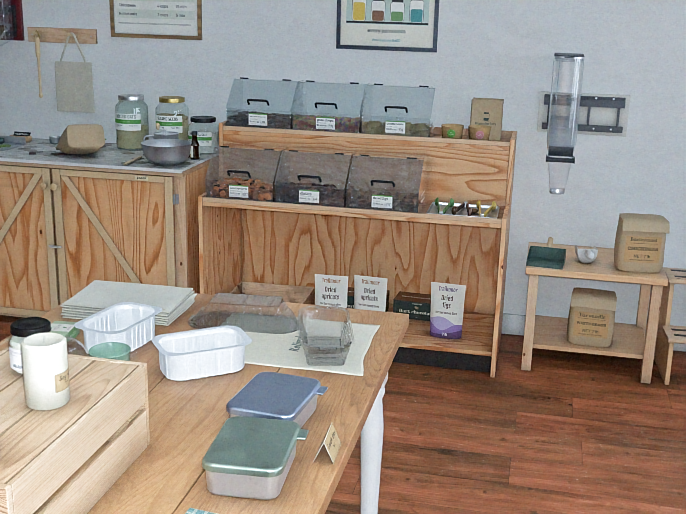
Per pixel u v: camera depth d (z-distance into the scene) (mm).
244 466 1391
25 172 4078
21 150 4271
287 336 2078
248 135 4079
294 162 4040
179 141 4112
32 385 1341
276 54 4237
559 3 3910
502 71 4036
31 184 4087
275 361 1935
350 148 3992
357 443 3251
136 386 1497
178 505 1394
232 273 4399
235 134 4091
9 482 1154
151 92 4421
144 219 4019
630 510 2868
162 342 1885
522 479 3036
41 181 4081
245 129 4074
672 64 3876
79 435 1317
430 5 4020
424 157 3855
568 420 3469
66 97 4466
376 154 3898
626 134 3992
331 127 4003
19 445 1249
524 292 4279
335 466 1515
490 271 4260
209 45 4296
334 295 4033
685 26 3826
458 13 4012
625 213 3811
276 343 2036
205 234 3993
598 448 3258
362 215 3781
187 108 4402
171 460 1521
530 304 3840
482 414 3501
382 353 1996
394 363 3963
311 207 3821
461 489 2965
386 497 2907
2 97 4601
